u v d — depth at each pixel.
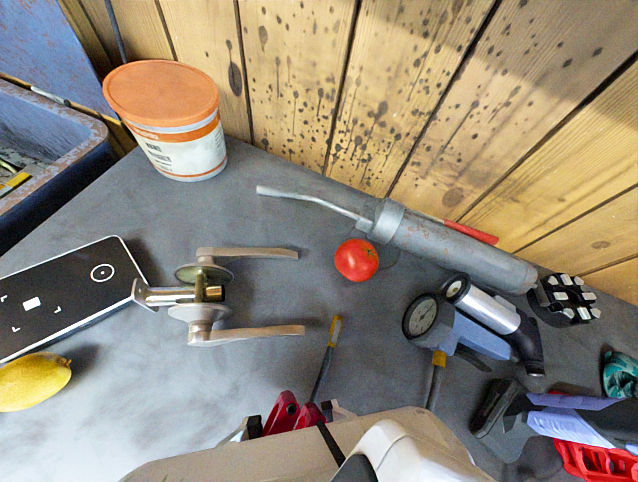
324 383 0.291
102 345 0.266
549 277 0.382
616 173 0.308
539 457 0.300
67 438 0.230
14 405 0.208
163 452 0.238
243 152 0.427
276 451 0.139
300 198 0.347
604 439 0.199
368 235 0.369
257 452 0.140
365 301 0.347
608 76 0.244
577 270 0.460
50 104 0.394
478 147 0.339
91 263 0.282
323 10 0.275
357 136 0.384
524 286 0.349
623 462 0.316
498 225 0.435
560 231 0.404
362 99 0.337
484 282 0.367
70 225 0.316
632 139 0.276
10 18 0.312
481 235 0.422
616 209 0.345
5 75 0.556
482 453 0.290
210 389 0.267
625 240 0.379
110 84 0.294
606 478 0.280
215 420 0.256
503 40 0.247
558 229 0.403
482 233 0.423
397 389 0.303
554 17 0.224
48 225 0.311
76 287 0.268
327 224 0.393
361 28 0.276
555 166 0.325
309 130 0.407
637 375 0.334
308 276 0.347
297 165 0.437
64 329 0.250
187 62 0.381
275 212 0.385
